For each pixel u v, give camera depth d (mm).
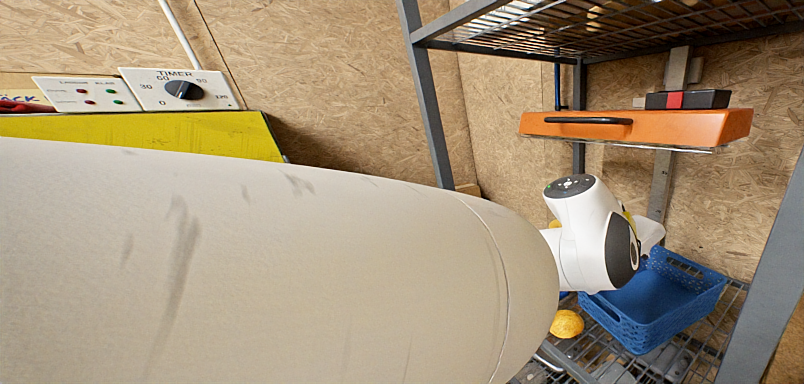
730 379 266
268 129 635
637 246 333
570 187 329
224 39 852
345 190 63
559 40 596
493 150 1383
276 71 946
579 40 579
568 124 520
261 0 877
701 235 764
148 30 760
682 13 439
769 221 638
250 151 626
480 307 68
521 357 88
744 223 677
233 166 54
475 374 66
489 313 71
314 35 981
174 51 798
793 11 434
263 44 908
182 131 554
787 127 561
